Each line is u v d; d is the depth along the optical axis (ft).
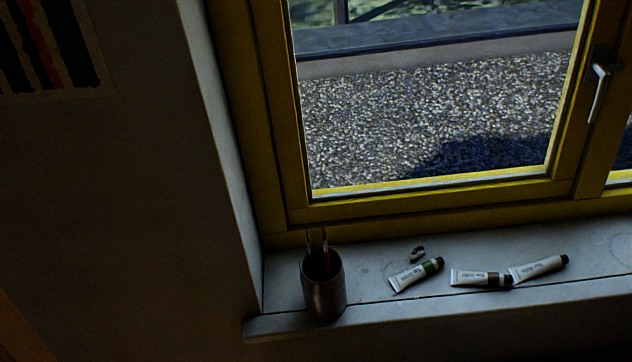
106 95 2.329
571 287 3.410
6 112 2.358
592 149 3.377
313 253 3.322
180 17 2.121
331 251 3.295
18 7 2.044
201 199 2.776
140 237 2.940
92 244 2.955
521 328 3.787
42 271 3.083
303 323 3.410
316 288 3.165
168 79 2.297
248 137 3.157
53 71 2.237
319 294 3.189
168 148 2.543
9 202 2.714
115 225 2.867
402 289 3.519
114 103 2.362
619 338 3.986
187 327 3.538
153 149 2.542
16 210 2.754
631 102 3.147
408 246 3.760
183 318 3.468
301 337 3.422
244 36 2.730
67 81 2.273
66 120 2.406
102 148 2.522
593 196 3.663
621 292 3.345
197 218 2.867
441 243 3.752
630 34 2.844
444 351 3.932
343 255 3.757
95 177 2.637
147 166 2.609
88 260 3.041
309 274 3.430
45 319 3.396
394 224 3.736
